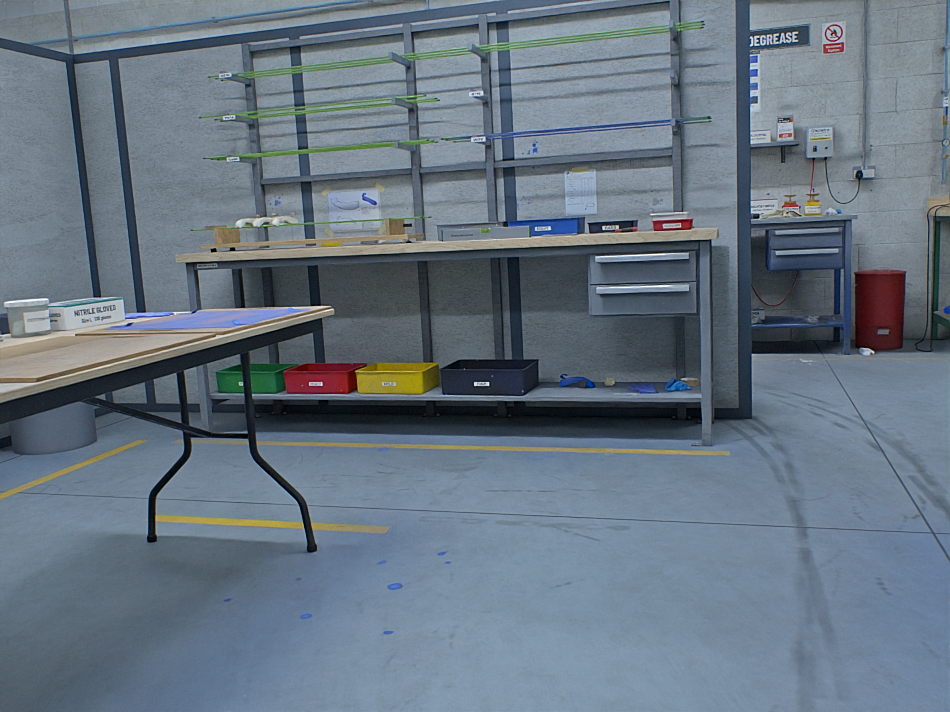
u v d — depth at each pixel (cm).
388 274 450.0
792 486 308.6
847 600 217.9
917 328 619.1
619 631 208.0
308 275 462.2
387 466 362.3
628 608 219.9
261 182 457.5
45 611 236.8
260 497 328.9
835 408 422.5
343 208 450.6
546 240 368.6
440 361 449.6
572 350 429.5
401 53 429.6
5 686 197.5
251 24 722.0
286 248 425.4
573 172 415.2
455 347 446.2
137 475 368.9
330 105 415.9
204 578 253.8
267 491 336.1
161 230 483.0
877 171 610.3
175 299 487.5
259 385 430.5
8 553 283.2
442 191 435.0
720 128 394.4
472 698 182.2
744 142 392.3
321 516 303.3
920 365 520.0
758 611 214.5
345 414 468.5
